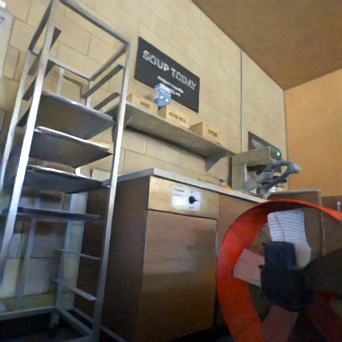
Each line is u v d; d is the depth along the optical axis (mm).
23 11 1576
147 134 2138
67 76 1716
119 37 1330
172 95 2391
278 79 4115
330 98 3793
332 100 3767
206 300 1362
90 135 1453
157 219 1204
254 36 3280
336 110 3697
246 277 1082
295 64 3745
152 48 2290
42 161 1534
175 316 1201
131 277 1158
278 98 4198
